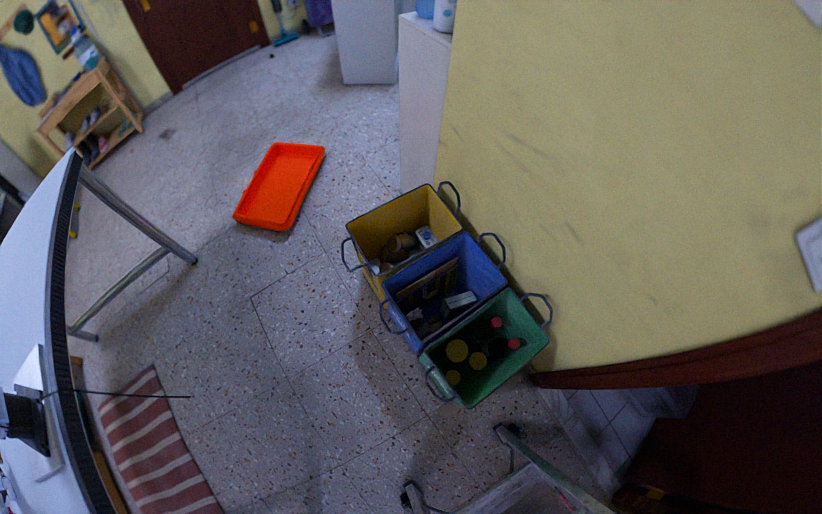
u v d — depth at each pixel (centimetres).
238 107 165.2
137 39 112.9
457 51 50.4
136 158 152.0
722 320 27.2
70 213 39.0
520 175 58.0
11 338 21.4
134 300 112.9
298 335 111.8
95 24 72.0
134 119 148.2
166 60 149.1
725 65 13.2
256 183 134.6
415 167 107.3
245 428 96.1
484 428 100.0
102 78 100.1
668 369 39.9
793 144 9.5
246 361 106.6
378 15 123.8
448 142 75.3
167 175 143.6
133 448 83.2
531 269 73.1
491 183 69.1
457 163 77.6
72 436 19.8
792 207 12.3
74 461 17.3
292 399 102.2
